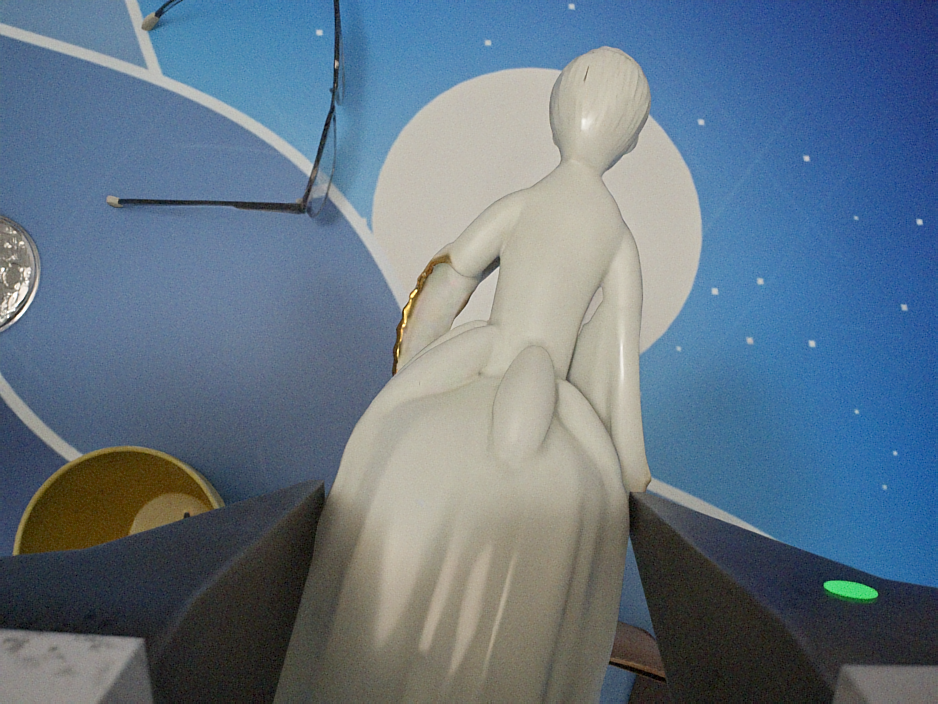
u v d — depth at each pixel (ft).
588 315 1.317
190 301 1.283
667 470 1.275
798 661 0.174
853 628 0.180
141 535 0.244
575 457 0.335
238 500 1.228
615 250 0.395
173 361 1.263
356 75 1.375
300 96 1.362
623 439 0.393
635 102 0.402
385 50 1.387
